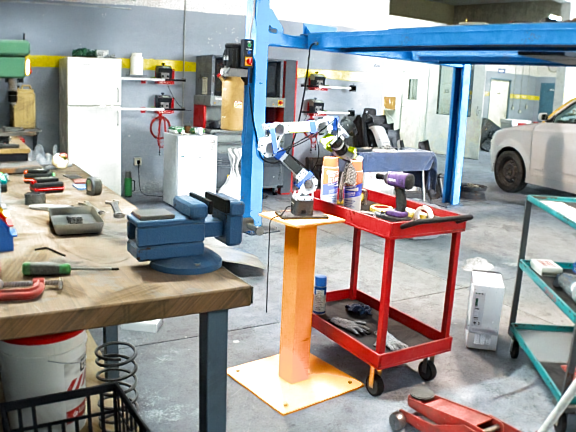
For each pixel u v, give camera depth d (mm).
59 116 6520
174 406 2438
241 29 7475
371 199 3136
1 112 6252
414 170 6517
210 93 6854
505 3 18837
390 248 2391
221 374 1289
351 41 5048
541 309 3761
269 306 3658
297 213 2522
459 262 4811
